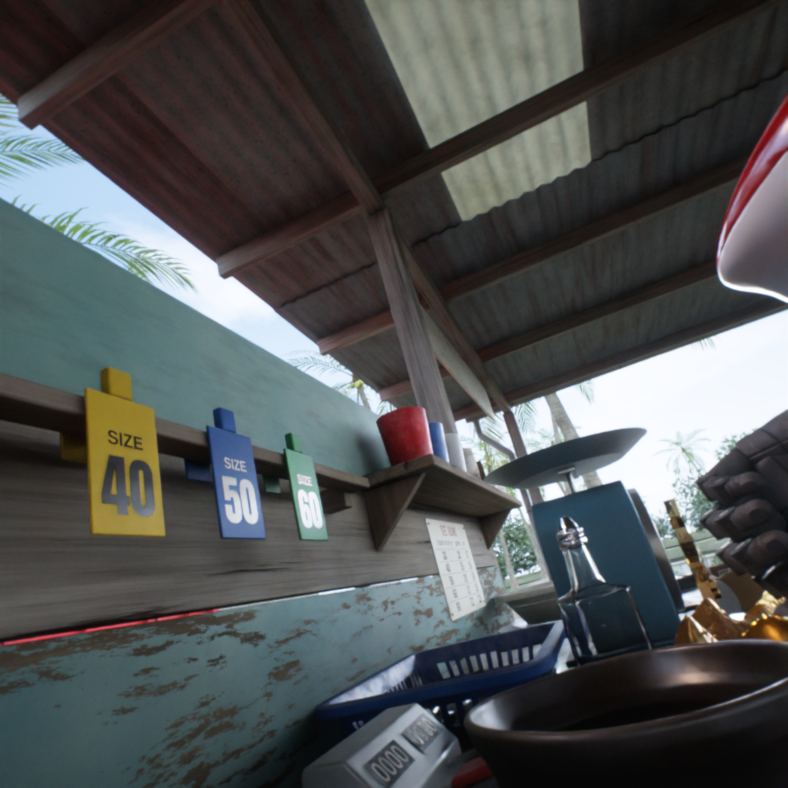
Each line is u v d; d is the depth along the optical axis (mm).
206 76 1690
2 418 286
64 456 318
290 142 1965
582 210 2634
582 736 143
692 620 355
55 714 295
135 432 330
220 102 1768
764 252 194
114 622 350
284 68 1498
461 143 2033
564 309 3473
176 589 405
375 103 1883
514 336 3678
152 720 348
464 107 1982
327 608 596
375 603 712
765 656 195
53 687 299
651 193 2606
